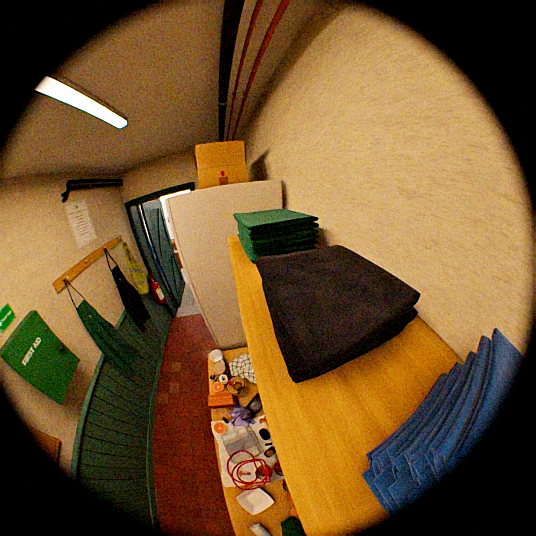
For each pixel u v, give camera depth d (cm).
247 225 33.9
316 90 22.6
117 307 115.1
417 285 16.8
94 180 78.5
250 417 58.3
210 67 26.2
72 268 62.1
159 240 231.2
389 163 16.7
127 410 68.5
